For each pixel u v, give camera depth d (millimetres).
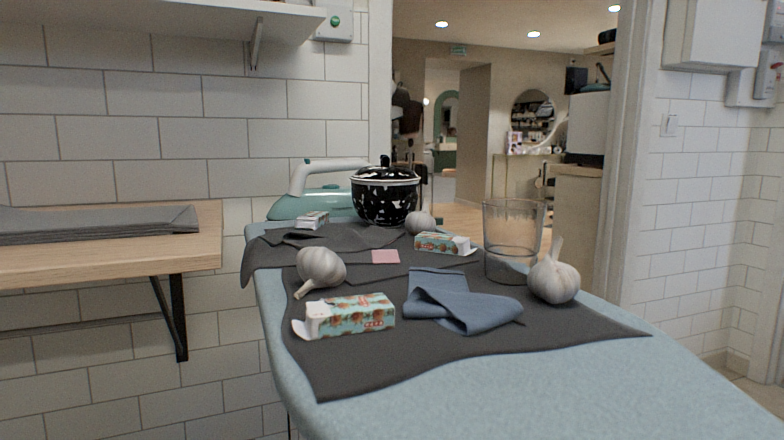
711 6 1432
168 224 701
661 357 365
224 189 1084
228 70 1041
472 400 304
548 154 5777
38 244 639
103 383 1059
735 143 1763
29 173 935
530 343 385
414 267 582
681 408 297
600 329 414
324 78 1126
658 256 1711
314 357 358
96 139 968
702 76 1628
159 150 1017
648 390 318
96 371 1049
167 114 1010
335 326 392
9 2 734
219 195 1082
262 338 1185
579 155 1971
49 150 941
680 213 1715
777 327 1805
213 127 1050
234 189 1092
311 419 290
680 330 1842
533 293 490
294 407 308
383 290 513
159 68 989
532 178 6188
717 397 310
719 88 1673
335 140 1164
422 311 430
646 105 1538
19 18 838
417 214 756
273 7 779
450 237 661
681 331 1845
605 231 1685
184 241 665
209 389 1156
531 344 383
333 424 280
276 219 976
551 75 6004
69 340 1017
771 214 1798
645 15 1489
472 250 665
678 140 1640
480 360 358
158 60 985
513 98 5845
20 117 913
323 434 278
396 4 3811
